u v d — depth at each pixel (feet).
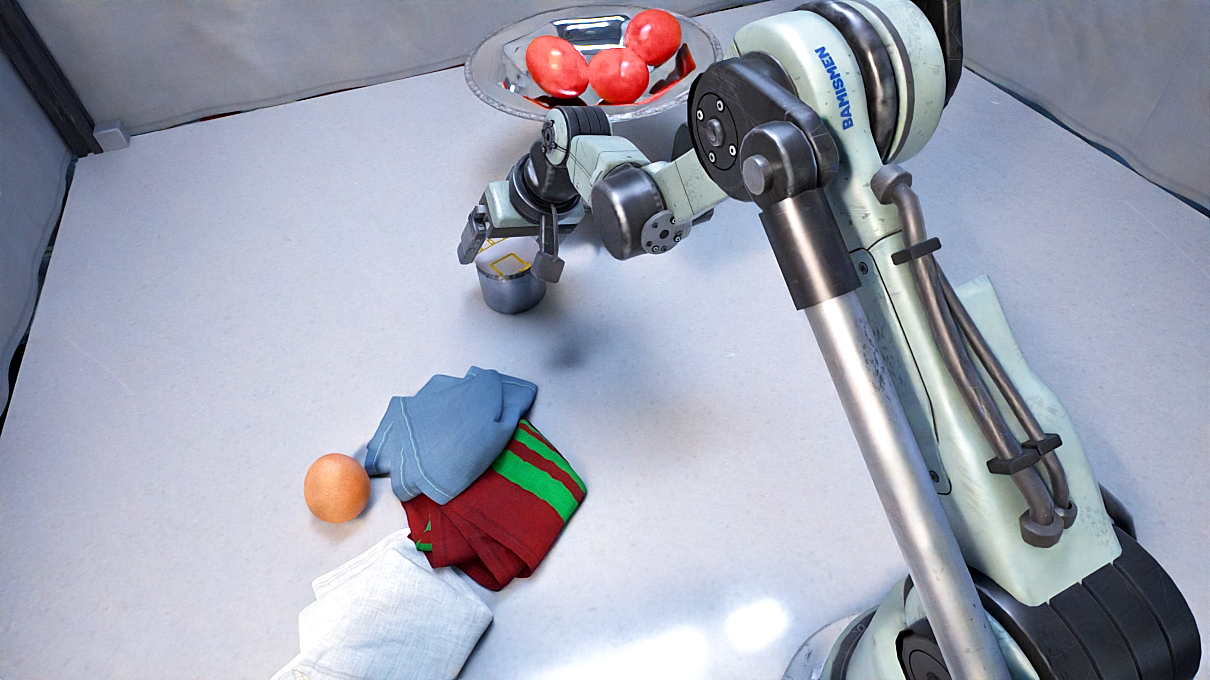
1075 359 1.944
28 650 1.537
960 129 2.760
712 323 2.109
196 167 2.853
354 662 1.421
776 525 1.650
